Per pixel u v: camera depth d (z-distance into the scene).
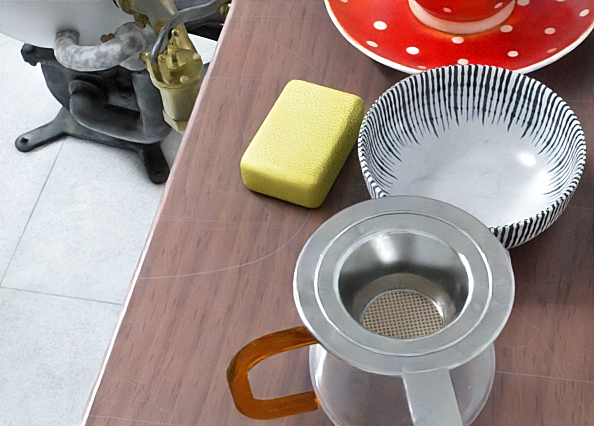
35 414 1.415
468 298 0.427
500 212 0.557
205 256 0.557
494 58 0.612
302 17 0.658
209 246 0.561
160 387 0.513
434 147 0.581
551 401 0.498
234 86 0.627
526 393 0.501
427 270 0.454
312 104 0.582
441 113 0.582
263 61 0.638
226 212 0.573
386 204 0.455
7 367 1.459
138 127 1.536
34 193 1.635
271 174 0.559
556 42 0.612
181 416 0.504
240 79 0.630
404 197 0.457
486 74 0.566
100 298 1.516
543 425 0.491
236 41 0.649
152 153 1.655
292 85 0.592
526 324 0.523
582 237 0.551
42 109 1.737
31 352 1.471
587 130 0.593
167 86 1.255
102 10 1.356
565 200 0.514
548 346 0.515
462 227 0.446
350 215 0.453
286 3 0.666
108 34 1.339
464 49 0.621
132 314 0.538
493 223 0.553
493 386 0.504
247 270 0.550
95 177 1.647
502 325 0.417
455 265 0.442
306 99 0.585
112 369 0.521
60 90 1.630
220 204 0.576
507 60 0.609
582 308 0.526
